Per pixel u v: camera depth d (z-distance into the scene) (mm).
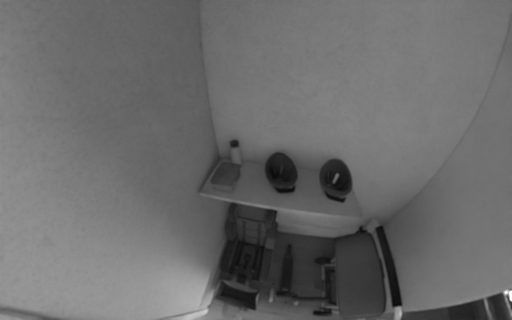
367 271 354
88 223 170
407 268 592
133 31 170
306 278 1038
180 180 520
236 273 907
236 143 696
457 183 362
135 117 276
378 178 714
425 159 521
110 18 102
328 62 413
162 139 393
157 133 367
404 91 371
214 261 973
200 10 332
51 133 87
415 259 554
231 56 469
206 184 685
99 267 175
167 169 438
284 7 304
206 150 698
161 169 409
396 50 281
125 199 278
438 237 428
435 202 517
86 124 155
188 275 598
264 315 806
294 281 1026
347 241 490
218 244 1038
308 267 1118
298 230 1331
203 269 780
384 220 993
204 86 558
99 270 172
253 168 788
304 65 445
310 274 1064
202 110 591
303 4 282
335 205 584
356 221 1074
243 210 976
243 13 339
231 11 336
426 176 585
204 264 794
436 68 234
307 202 603
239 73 516
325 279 1011
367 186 779
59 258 87
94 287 143
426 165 540
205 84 561
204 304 751
